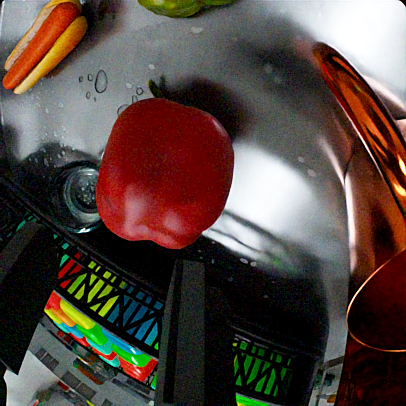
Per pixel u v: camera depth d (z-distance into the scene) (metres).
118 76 0.160
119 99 0.172
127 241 0.274
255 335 0.212
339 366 1.739
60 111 0.205
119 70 0.157
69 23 0.113
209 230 0.215
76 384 0.543
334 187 0.146
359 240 0.084
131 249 0.268
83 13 0.134
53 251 0.061
